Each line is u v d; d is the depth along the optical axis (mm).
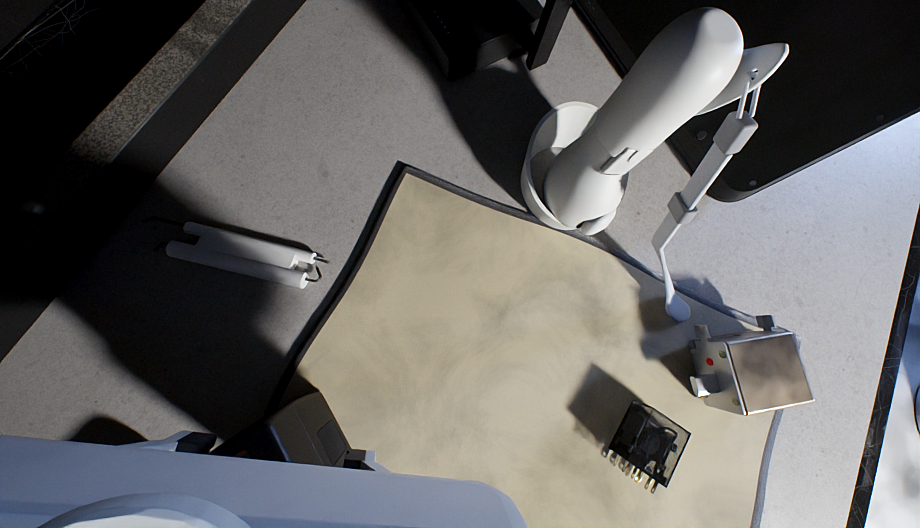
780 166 222
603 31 268
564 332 225
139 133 199
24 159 305
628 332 228
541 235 235
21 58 240
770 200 261
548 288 230
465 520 103
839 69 201
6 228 179
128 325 204
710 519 209
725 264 246
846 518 218
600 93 267
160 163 219
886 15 188
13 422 189
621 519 205
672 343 229
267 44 247
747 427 221
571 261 234
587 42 275
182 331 206
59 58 258
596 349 224
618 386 221
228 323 209
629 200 250
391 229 227
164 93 202
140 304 207
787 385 198
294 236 224
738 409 195
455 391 211
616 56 268
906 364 445
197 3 368
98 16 266
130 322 205
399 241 226
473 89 258
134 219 217
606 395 219
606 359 224
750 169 230
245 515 87
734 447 218
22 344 197
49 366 196
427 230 230
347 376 207
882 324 248
